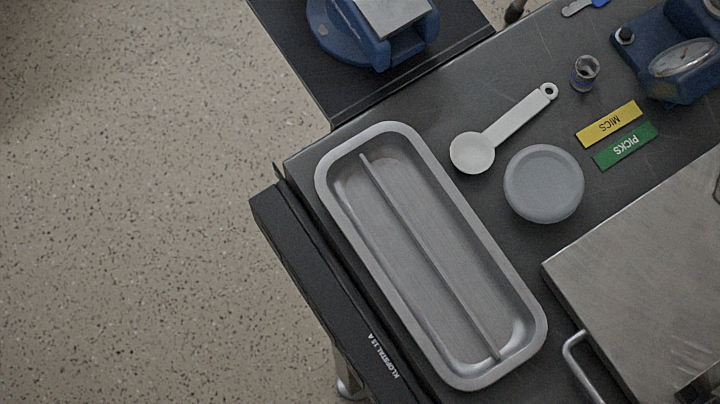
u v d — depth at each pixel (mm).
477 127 911
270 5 949
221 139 1849
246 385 1709
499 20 1928
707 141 909
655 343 822
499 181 895
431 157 879
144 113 1864
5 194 1813
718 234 852
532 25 944
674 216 857
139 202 1810
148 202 1810
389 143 898
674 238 851
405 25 872
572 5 949
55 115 1862
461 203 866
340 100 919
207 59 1899
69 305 1750
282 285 1765
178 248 1784
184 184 1821
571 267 842
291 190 916
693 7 894
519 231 881
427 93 921
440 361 823
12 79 1885
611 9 950
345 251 875
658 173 899
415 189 891
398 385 861
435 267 856
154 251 1782
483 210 887
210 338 1734
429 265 869
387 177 894
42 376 1710
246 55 1902
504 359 832
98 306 1750
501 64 931
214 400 1701
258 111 1867
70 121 1859
